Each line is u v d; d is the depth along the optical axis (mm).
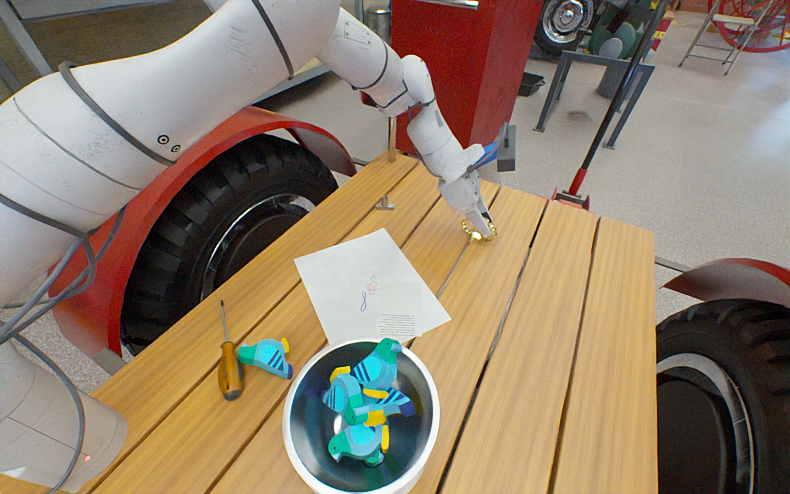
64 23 1677
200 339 559
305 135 1013
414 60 524
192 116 257
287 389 510
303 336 569
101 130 226
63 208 235
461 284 661
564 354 560
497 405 497
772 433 413
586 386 522
